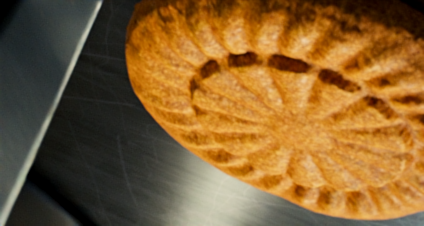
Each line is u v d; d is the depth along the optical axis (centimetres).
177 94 14.0
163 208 20.1
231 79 13.1
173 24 12.8
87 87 17.5
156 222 20.7
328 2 11.8
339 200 14.8
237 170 15.1
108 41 16.2
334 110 12.9
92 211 21.4
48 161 20.2
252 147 14.2
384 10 11.8
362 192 14.5
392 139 13.0
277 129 13.6
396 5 11.8
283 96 13.0
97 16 15.7
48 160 20.2
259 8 12.0
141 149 18.6
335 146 13.6
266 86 12.9
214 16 12.4
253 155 14.5
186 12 12.6
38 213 20.7
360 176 13.9
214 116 13.9
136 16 13.3
